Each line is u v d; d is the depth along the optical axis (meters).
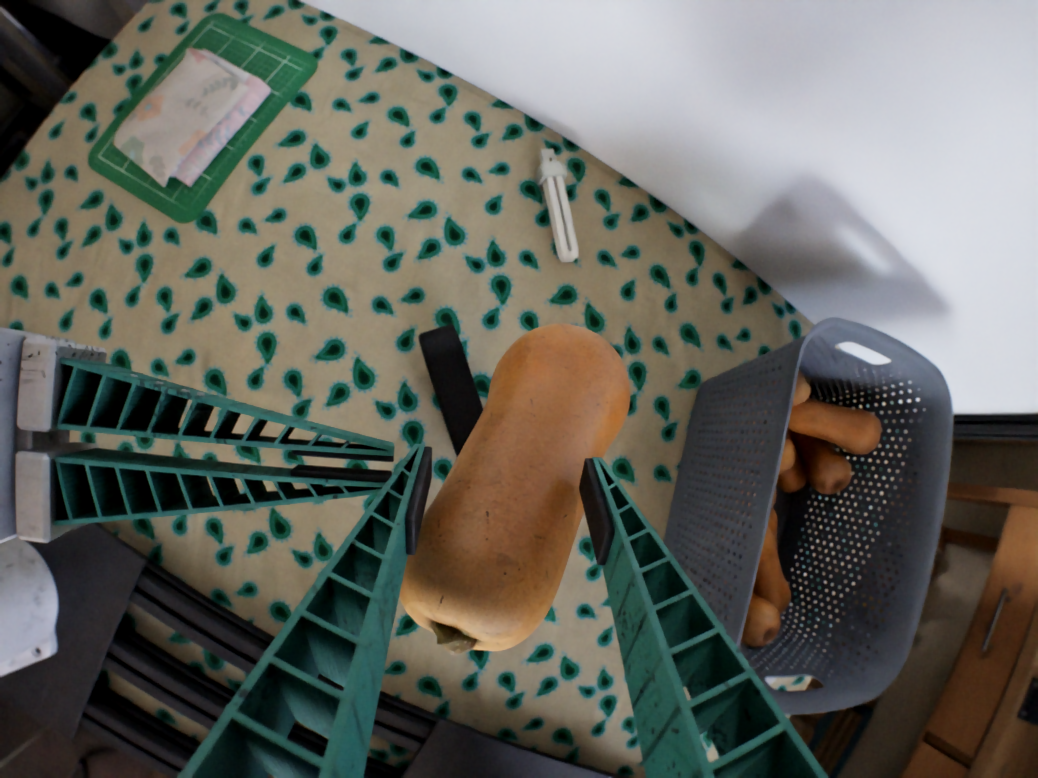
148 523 0.453
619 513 0.103
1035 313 0.345
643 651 0.073
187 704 0.415
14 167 0.429
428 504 0.516
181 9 0.479
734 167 0.457
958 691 0.767
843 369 0.467
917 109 0.273
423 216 0.530
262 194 0.496
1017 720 0.647
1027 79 0.203
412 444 0.516
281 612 0.478
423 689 0.502
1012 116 0.228
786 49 0.299
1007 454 1.307
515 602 0.103
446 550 0.107
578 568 0.544
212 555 0.466
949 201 0.320
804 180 0.413
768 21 0.286
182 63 0.457
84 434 0.442
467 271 0.537
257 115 0.494
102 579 0.398
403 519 0.094
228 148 0.487
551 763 0.479
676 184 0.539
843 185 0.386
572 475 0.132
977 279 0.365
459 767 0.459
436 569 0.105
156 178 0.457
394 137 0.528
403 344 0.519
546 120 0.552
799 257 0.523
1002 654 0.725
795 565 0.553
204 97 0.460
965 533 1.290
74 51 1.049
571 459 0.134
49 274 0.439
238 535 0.474
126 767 1.007
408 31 0.498
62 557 0.390
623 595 0.088
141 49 0.467
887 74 0.265
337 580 0.074
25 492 0.096
